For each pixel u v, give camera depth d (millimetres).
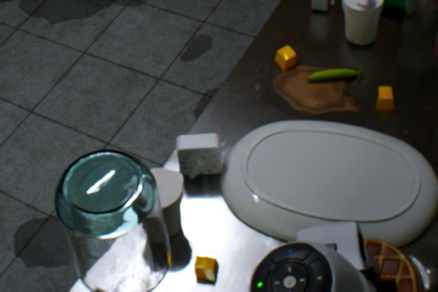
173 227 1171
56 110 2541
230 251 1146
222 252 1147
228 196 1207
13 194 2312
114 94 2551
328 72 1357
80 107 2533
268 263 629
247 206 1176
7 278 2093
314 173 1188
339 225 759
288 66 1401
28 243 2170
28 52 2774
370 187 1148
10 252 2156
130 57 2668
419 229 1095
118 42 2734
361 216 1111
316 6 1492
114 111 2496
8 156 2427
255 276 629
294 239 1130
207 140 1226
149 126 2423
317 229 768
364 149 1204
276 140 1251
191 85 2523
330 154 1210
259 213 1162
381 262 895
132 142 2386
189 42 2673
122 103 2516
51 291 2041
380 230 1094
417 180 1136
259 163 1223
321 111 1316
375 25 1389
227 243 1157
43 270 2095
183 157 1235
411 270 866
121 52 2694
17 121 2533
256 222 1162
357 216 1112
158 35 2726
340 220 1114
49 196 2284
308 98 1343
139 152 2352
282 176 1196
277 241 1143
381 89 1297
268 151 1237
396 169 1163
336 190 1157
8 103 2601
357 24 1382
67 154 2395
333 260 613
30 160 2401
